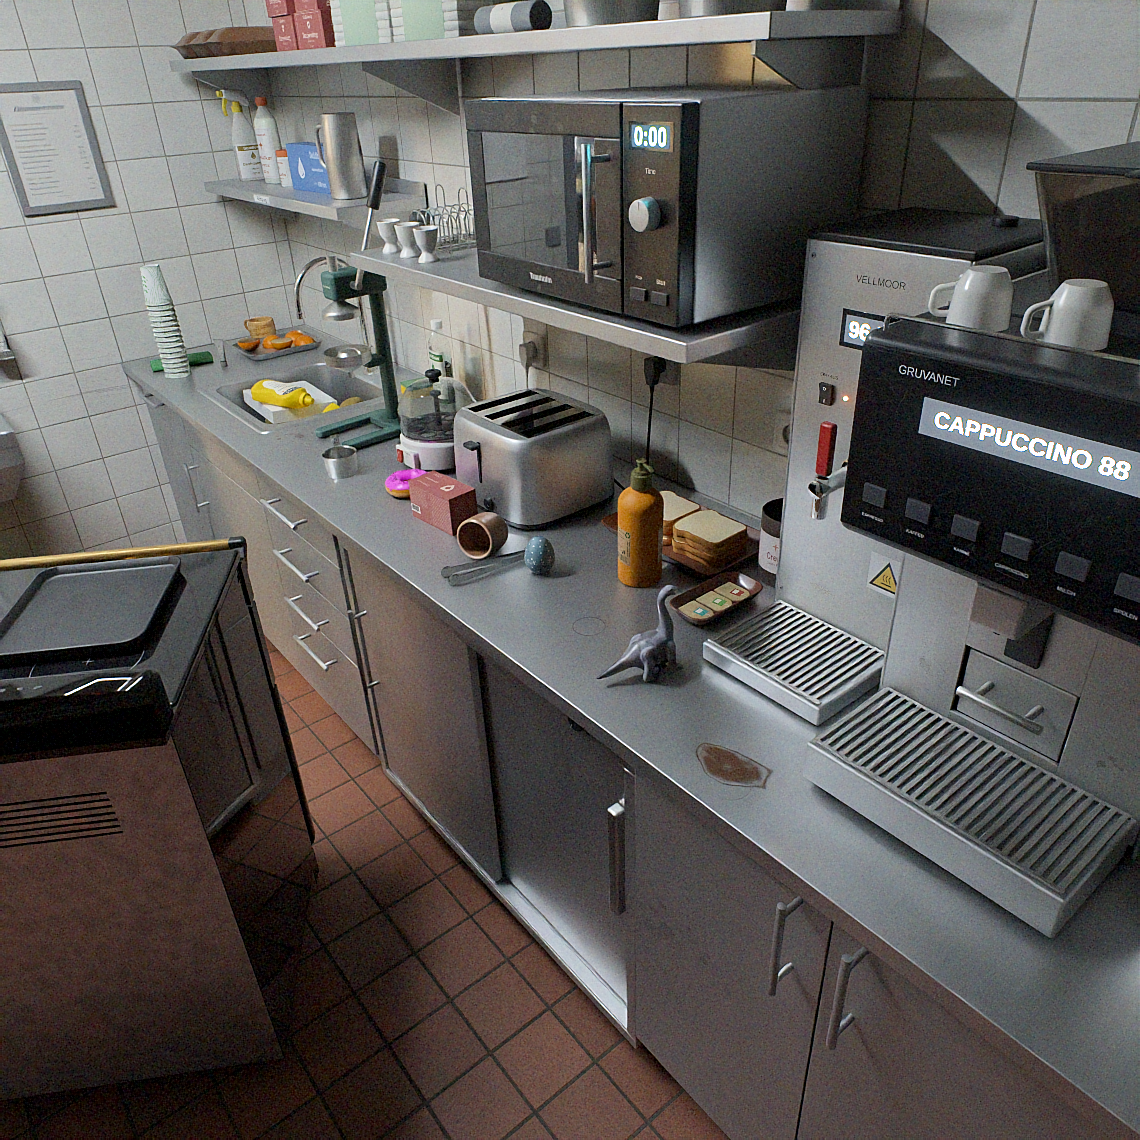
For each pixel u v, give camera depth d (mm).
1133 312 870
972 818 970
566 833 1647
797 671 1276
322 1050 1777
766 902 1142
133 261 2832
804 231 1289
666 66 1566
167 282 2918
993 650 1036
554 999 1854
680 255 1153
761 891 1142
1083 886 904
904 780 1025
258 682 1787
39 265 2676
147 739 1255
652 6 1380
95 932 1471
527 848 1822
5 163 2533
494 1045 1772
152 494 3145
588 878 1640
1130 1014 847
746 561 1611
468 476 1837
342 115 2214
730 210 1178
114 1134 1652
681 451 1887
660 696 1294
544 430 1757
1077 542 758
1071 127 1108
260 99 2597
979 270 826
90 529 3055
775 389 1627
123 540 3140
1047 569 788
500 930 2007
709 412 1781
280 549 2341
